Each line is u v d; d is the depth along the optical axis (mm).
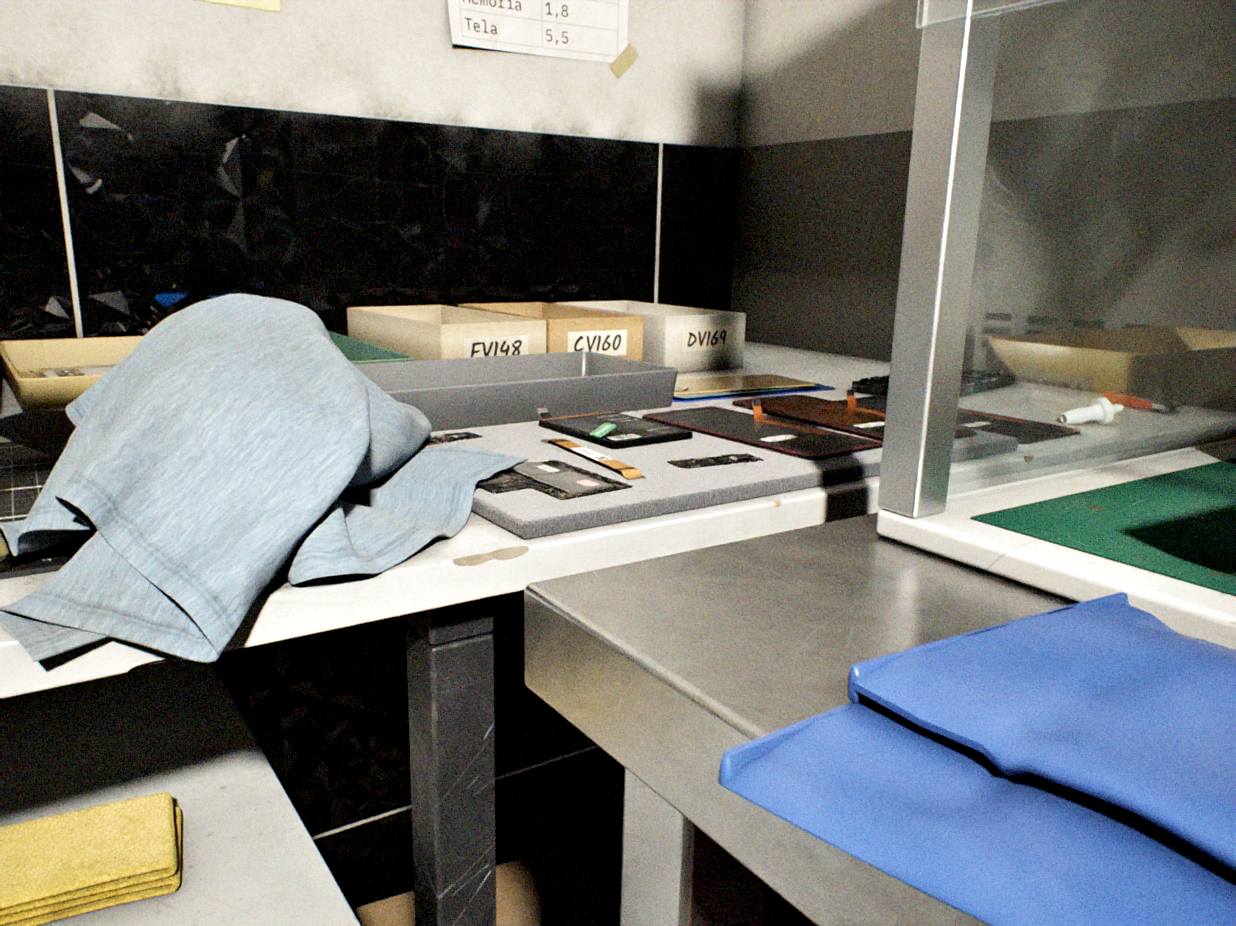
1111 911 165
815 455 499
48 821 467
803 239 1062
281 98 847
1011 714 210
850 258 1009
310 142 861
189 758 558
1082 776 189
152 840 453
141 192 798
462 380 710
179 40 795
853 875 209
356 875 1056
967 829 185
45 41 746
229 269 848
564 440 521
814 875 220
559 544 384
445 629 398
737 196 1143
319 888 450
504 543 380
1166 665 236
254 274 860
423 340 758
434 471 455
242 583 298
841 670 266
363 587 341
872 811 194
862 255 995
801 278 1071
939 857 179
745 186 1130
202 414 325
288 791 989
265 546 305
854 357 1012
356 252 907
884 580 338
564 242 1027
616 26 1011
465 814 424
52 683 292
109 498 302
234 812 507
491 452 488
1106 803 195
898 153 942
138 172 793
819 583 334
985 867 176
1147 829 186
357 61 876
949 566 354
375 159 897
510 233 989
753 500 449
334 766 1011
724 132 1119
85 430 335
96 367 780
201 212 825
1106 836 183
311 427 337
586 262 1048
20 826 463
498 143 961
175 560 305
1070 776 191
